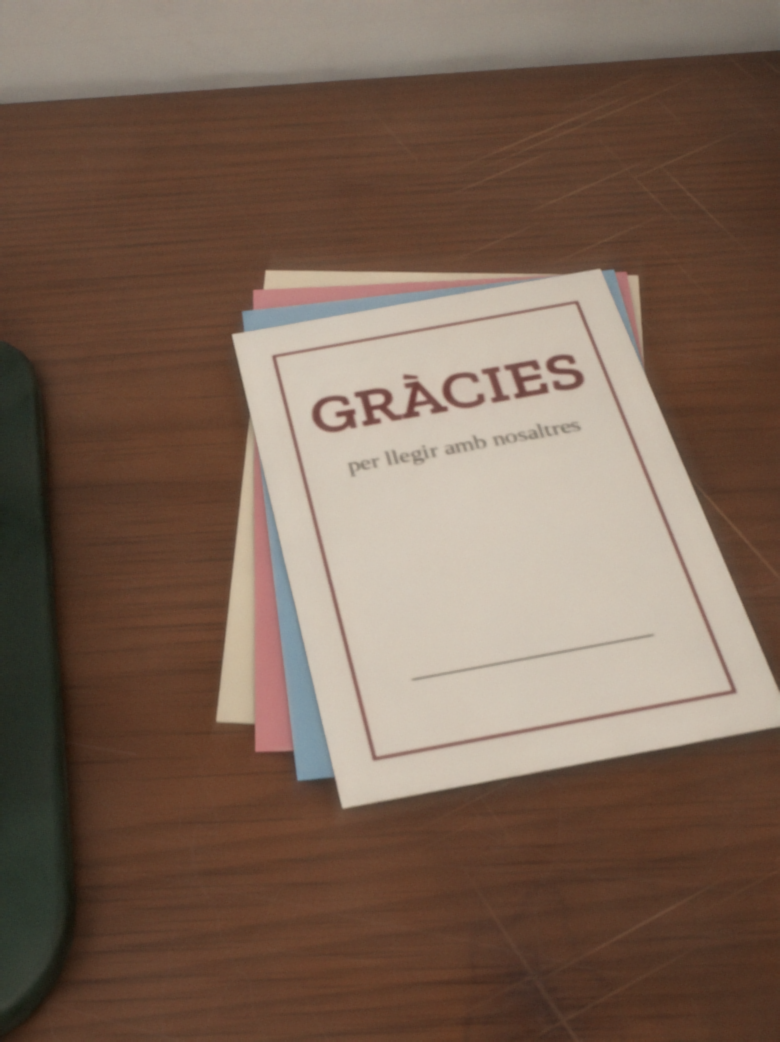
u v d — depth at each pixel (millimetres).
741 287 446
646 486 407
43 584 395
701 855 354
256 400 432
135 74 524
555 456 414
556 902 350
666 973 340
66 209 484
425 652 385
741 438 417
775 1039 330
